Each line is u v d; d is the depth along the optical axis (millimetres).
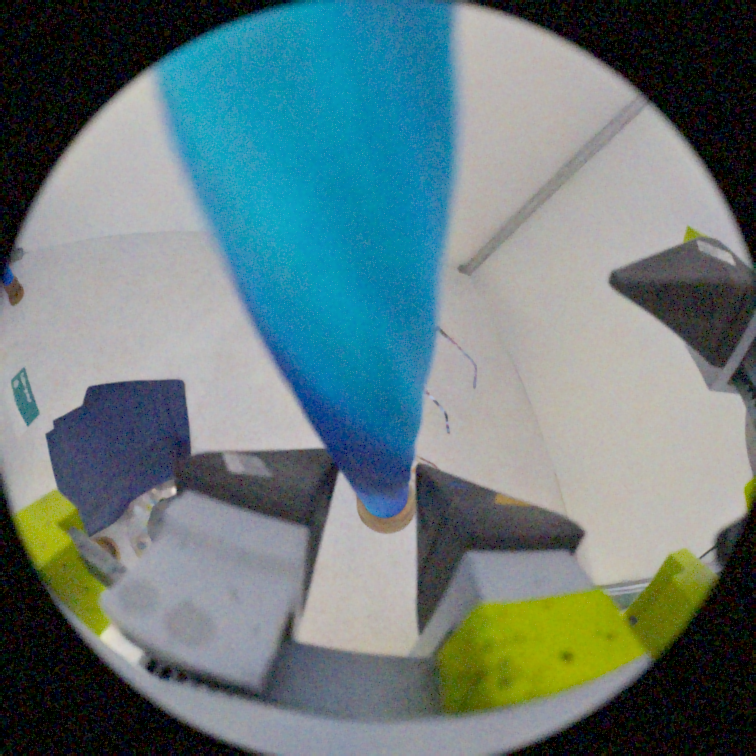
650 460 371
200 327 337
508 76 238
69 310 235
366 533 329
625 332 413
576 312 500
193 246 378
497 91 269
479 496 64
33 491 138
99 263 280
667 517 320
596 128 312
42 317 203
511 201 522
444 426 461
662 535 321
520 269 601
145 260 326
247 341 364
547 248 532
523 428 563
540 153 395
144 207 298
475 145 378
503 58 205
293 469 59
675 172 226
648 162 269
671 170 232
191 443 278
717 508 223
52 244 226
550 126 329
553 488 536
